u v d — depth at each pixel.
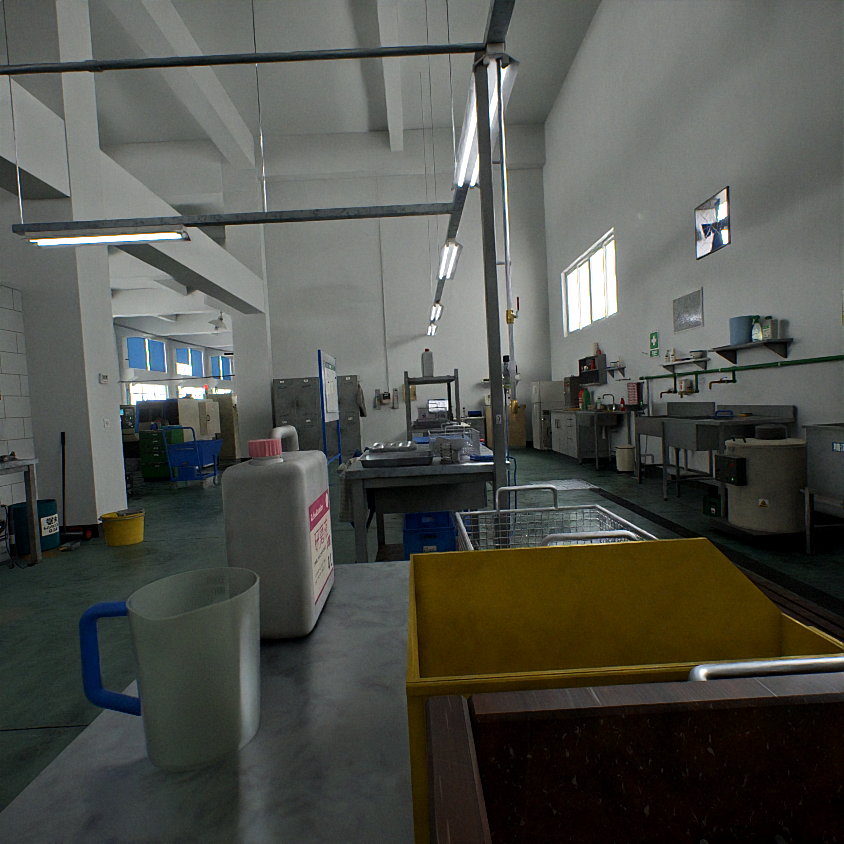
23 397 4.607
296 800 0.366
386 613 0.683
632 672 0.248
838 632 2.123
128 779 0.396
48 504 4.370
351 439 10.505
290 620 0.613
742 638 0.463
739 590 0.461
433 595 0.458
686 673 0.248
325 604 0.726
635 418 5.977
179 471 7.314
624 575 0.460
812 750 0.175
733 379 4.673
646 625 0.462
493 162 2.088
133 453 10.785
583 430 7.891
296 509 0.609
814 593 2.630
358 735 0.434
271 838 0.334
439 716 0.175
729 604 0.462
